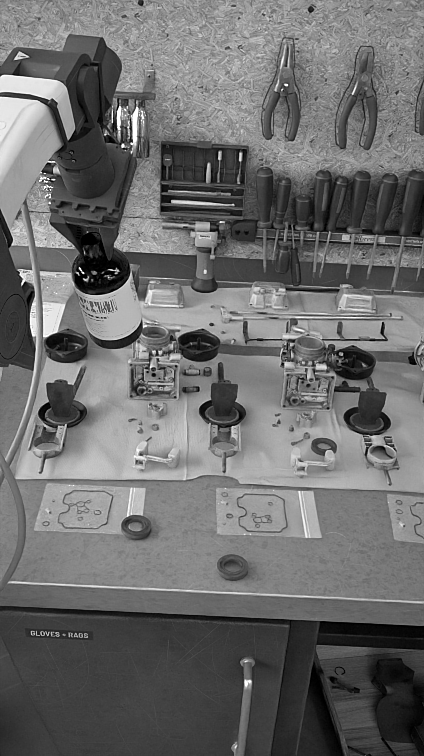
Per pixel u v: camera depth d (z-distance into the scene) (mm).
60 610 984
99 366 1321
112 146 907
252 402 1252
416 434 1197
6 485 1047
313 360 1215
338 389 1285
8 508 1009
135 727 1092
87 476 1071
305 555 965
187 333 1385
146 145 1412
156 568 933
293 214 1546
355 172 1502
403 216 1510
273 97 1402
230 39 1383
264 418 1214
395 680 1845
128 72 1414
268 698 1056
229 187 1503
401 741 1745
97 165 835
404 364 1381
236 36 1380
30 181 682
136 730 1095
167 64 1406
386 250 1582
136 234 1572
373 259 1593
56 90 691
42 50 727
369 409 1189
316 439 1162
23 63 716
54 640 1002
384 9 1355
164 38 1384
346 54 1393
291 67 1379
